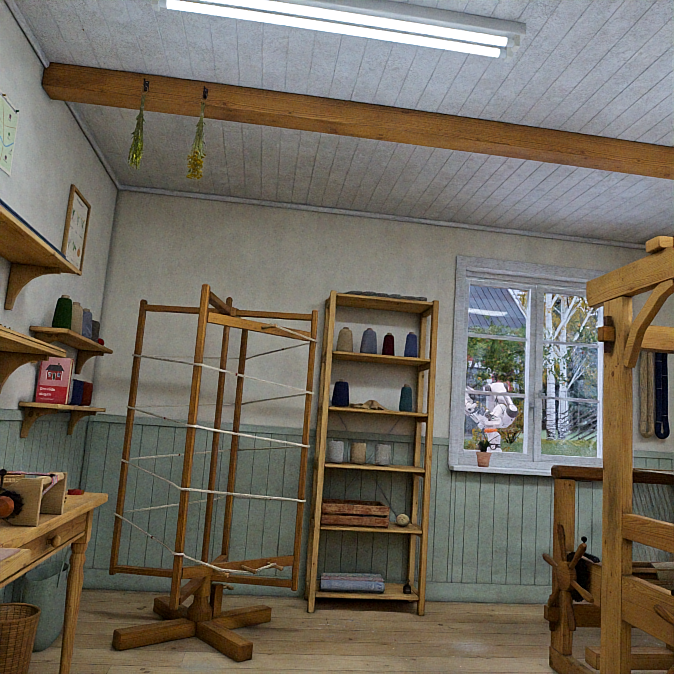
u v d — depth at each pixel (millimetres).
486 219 3933
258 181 3567
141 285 3698
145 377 3626
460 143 2699
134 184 3740
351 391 3785
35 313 2605
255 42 2252
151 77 2501
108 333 3632
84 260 3223
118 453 3546
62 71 2454
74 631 1985
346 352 3504
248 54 2329
